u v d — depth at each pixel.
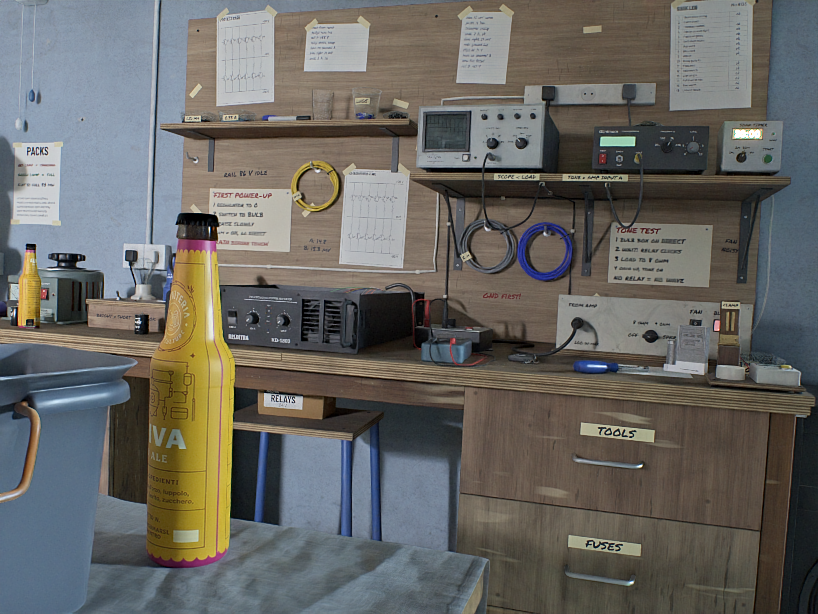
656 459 1.491
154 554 0.471
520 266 2.264
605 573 1.528
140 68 2.654
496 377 1.543
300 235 2.473
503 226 2.247
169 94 2.623
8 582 0.361
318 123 2.258
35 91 2.794
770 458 1.433
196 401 0.463
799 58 2.037
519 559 1.579
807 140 2.039
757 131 1.721
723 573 1.460
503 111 1.861
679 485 1.480
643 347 1.873
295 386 1.735
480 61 2.278
